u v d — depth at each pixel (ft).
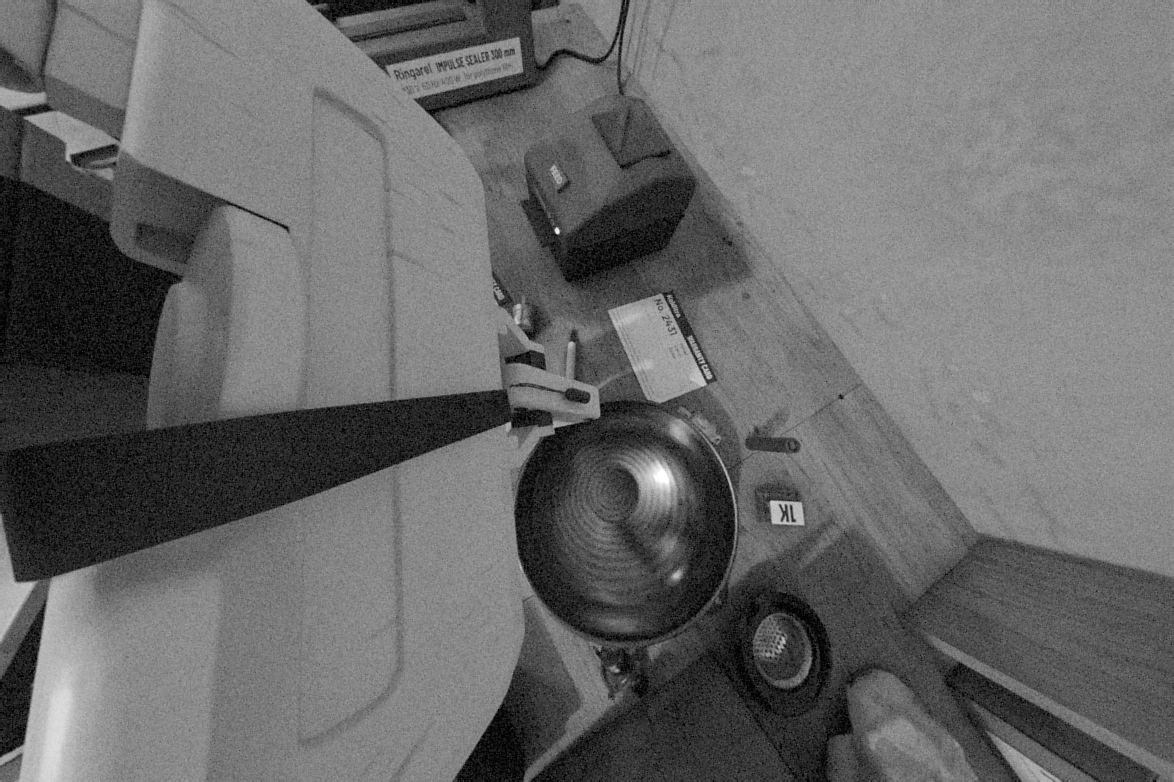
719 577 0.760
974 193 0.768
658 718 0.795
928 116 0.778
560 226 0.930
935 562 1.056
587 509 0.984
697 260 1.302
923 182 0.840
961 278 0.859
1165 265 0.596
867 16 0.793
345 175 0.206
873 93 0.847
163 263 0.181
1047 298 0.742
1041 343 0.783
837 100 0.923
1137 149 0.570
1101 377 0.724
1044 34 0.599
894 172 0.883
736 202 1.408
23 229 0.257
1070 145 0.627
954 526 1.097
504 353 0.438
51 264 0.266
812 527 1.047
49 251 0.268
